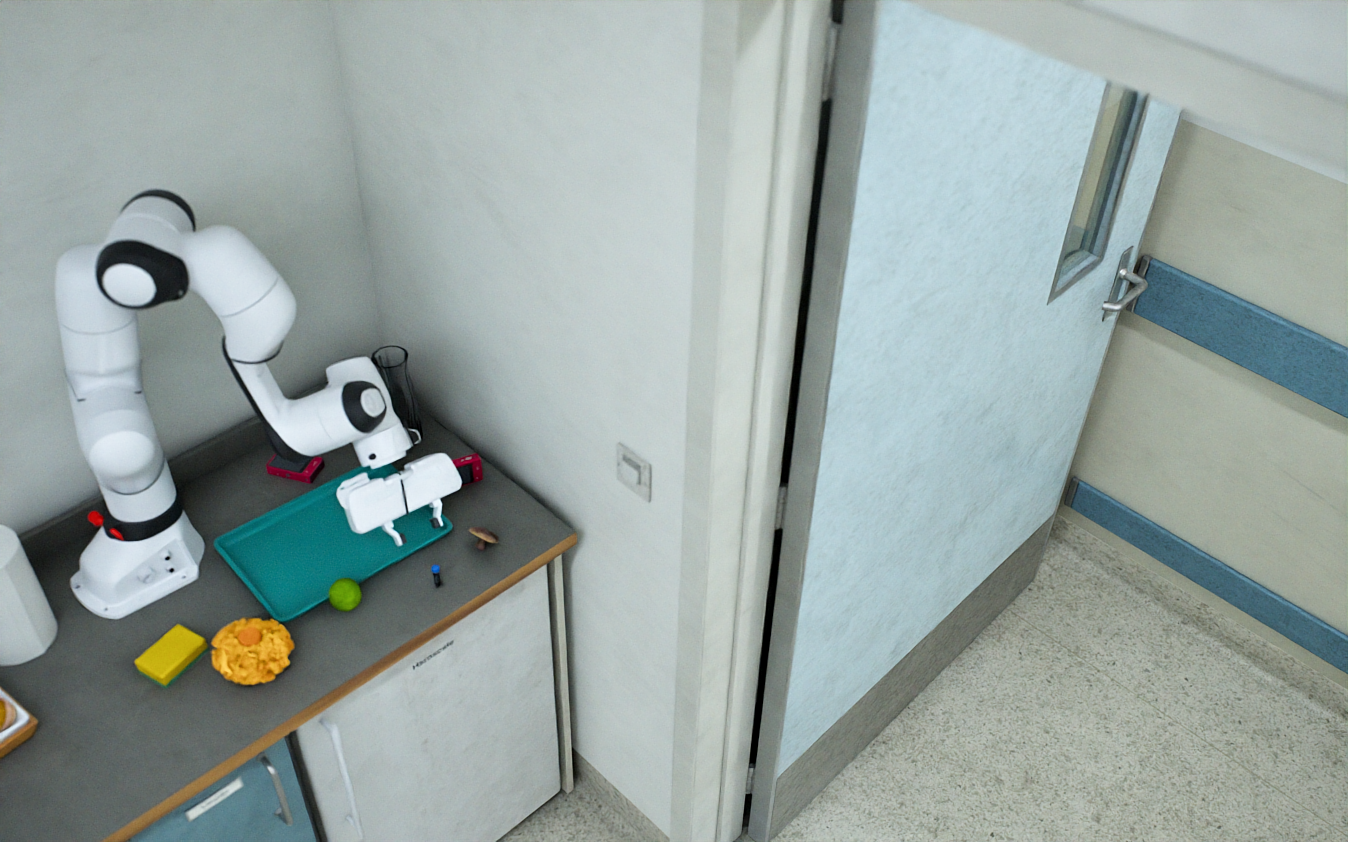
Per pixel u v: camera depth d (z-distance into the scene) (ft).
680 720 7.961
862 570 8.042
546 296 6.820
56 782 6.277
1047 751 10.019
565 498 7.753
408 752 7.778
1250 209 8.856
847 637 8.442
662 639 7.682
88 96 6.374
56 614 7.067
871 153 5.609
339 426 6.651
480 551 7.493
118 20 6.292
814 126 5.538
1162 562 10.827
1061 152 7.160
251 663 6.588
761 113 5.223
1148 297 9.696
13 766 6.339
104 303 6.109
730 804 8.832
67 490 7.446
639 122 5.573
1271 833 9.522
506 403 7.739
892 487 7.732
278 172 7.387
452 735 8.037
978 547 9.636
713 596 7.123
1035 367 8.605
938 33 5.535
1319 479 9.436
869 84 5.315
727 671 7.770
